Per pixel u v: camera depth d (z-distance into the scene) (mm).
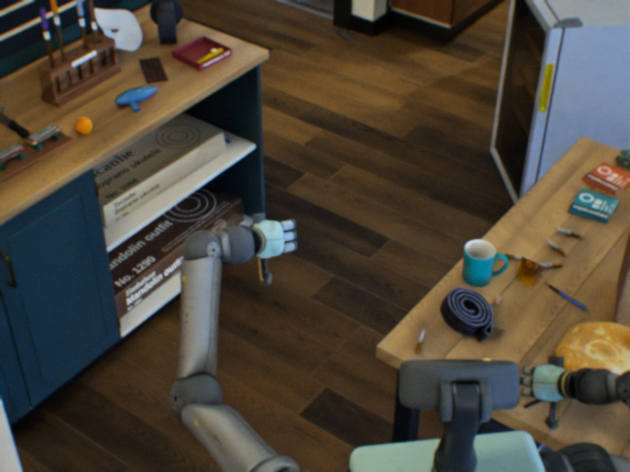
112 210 3238
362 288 3728
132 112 3079
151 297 3531
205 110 3722
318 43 5231
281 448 3140
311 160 4387
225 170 3836
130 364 3425
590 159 2982
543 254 2637
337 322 3586
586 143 3049
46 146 2911
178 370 1828
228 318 3602
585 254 2636
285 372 3395
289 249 2082
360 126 4602
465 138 4523
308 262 3846
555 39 3545
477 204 4135
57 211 2866
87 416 3243
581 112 3758
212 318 1841
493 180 4267
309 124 4616
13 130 2976
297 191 4207
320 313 3622
